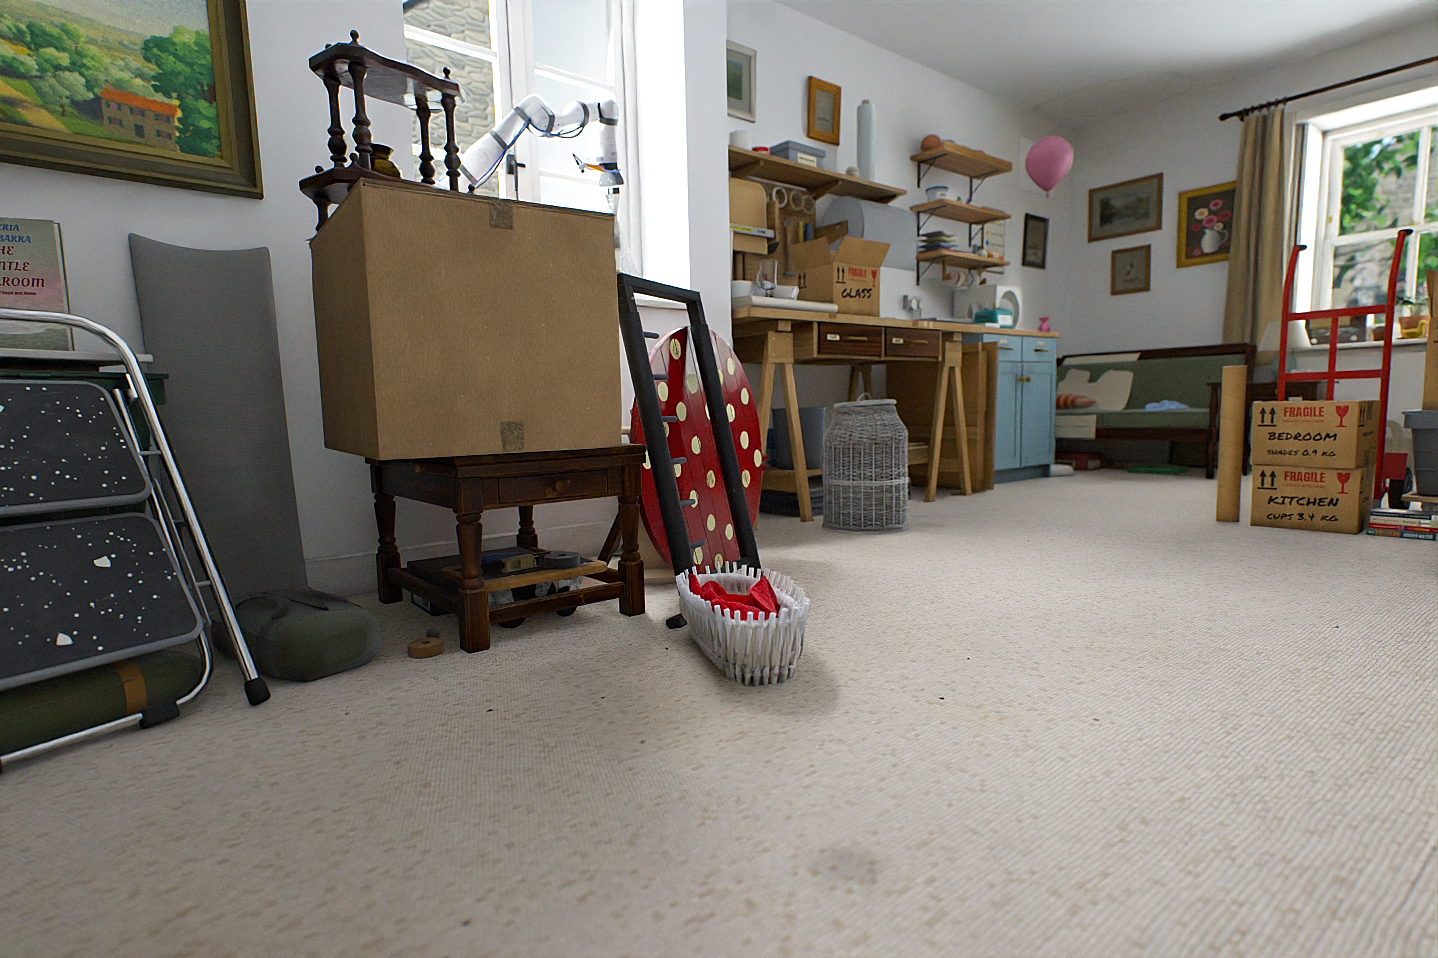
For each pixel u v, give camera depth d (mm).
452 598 1713
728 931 759
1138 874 839
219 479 1837
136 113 1808
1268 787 1020
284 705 1371
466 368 1550
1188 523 3067
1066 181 5857
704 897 810
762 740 1178
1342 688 1353
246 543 1870
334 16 2067
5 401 1304
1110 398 5440
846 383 4424
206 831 969
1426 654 1521
